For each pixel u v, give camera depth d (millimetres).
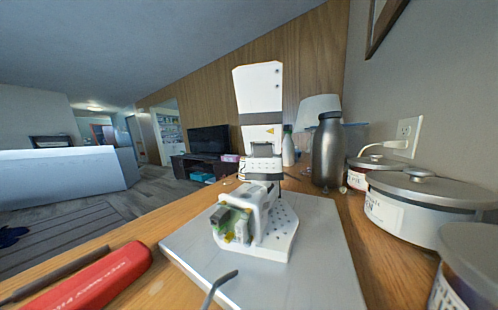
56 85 2168
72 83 2119
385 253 121
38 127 2291
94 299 85
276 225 133
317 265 101
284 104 1290
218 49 1442
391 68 325
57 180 1392
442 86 186
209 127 1700
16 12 957
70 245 826
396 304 85
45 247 818
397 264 111
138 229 168
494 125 129
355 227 156
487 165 133
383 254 120
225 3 951
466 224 74
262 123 145
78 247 142
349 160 260
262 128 150
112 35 1197
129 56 1502
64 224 1044
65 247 812
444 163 178
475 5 150
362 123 359
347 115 819
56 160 1368
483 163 136
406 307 84
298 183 305
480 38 144
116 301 93
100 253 128
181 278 106
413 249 124
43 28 1097
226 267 102
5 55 1405
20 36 1168
